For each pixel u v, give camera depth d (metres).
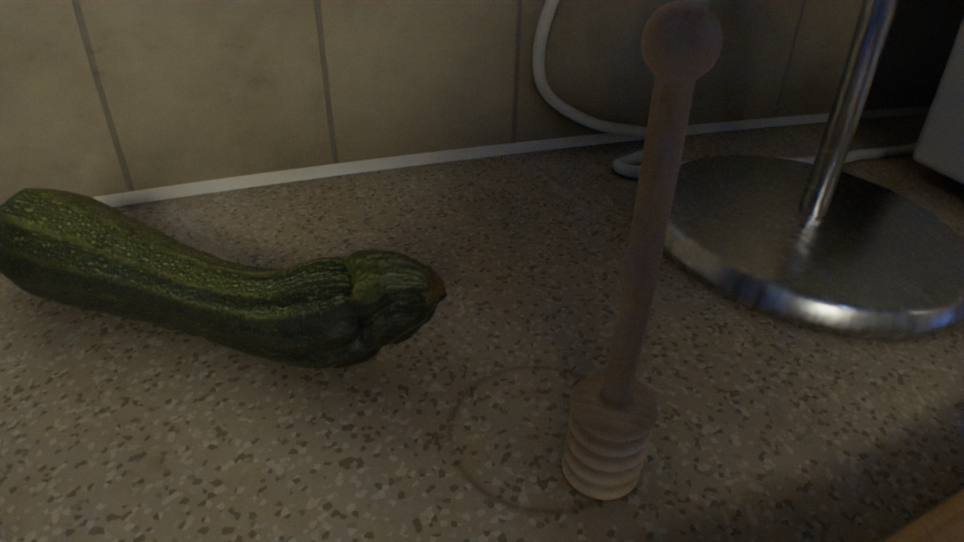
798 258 0.207
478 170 0.298
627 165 0.292
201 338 0.180
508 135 0.316
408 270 0.150
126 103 0.238
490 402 0.161
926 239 0.224
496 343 0.183
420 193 0.273
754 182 0.264
